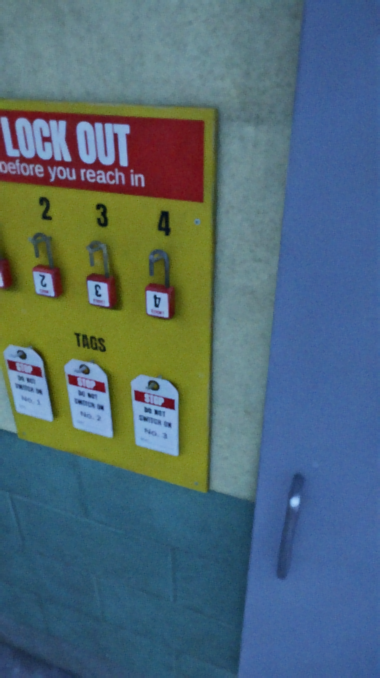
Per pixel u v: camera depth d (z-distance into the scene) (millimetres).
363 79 351
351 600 636
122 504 1000
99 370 775
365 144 371
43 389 845
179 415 797
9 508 1171
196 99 560
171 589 1093
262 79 526
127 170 617
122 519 1026
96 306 746
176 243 644
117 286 713
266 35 505
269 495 594
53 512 1109
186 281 667
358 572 606
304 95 369
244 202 600
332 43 347
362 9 332
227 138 570
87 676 1509
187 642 1186
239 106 548
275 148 556
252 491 847
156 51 550
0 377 937
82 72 592
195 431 802
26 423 955
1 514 1199
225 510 896
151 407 773
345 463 529
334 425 509
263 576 677
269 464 569
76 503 1058
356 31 339
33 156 655
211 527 934
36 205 693
